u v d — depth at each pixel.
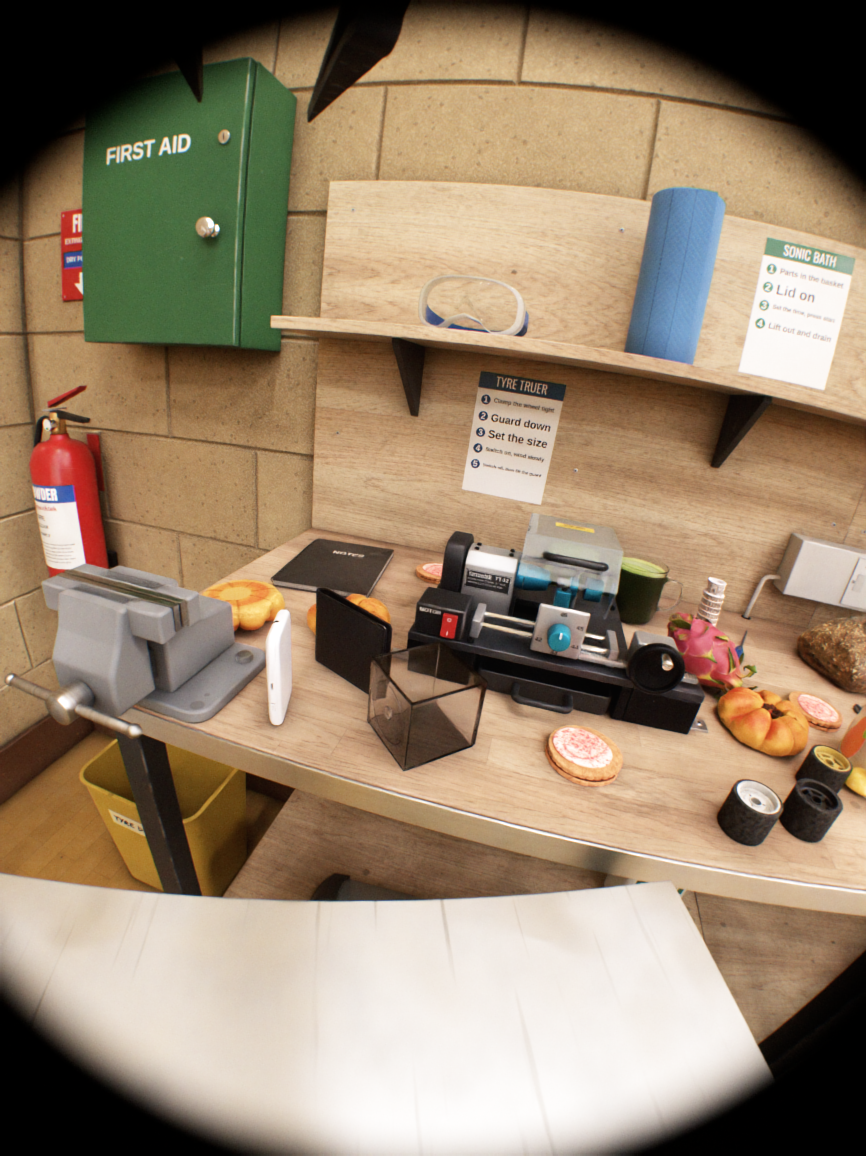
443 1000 0.229
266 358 0.906
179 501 1.082
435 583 0.806
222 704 0.459
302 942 0.248
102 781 0.990
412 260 0.761
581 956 0.257
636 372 0.662
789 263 0.626
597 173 0.662
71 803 1.226
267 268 0.782
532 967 0.249
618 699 0.512
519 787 0.417
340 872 0.941
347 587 0.726
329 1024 0.211
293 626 0.625
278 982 0.226
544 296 0.738
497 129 0.667
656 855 0.363
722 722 0.536
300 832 1.016
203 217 0.657
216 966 0.227
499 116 0.658
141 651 0.398
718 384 0.586
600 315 0.729
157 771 0.565
